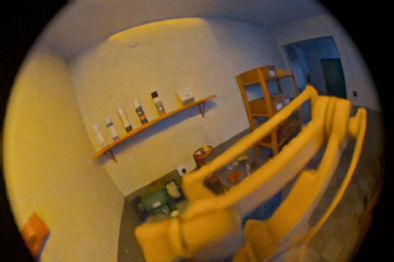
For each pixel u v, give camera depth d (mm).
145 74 762
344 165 831
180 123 958
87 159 578
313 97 152
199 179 195
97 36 430
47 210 137
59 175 279
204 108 922
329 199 741
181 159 1032
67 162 367
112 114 740
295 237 285
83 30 260
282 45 1125
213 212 151
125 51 635
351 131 71
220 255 133
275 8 437
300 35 686
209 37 843
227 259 915
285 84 1413
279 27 889
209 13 696
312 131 136
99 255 258
